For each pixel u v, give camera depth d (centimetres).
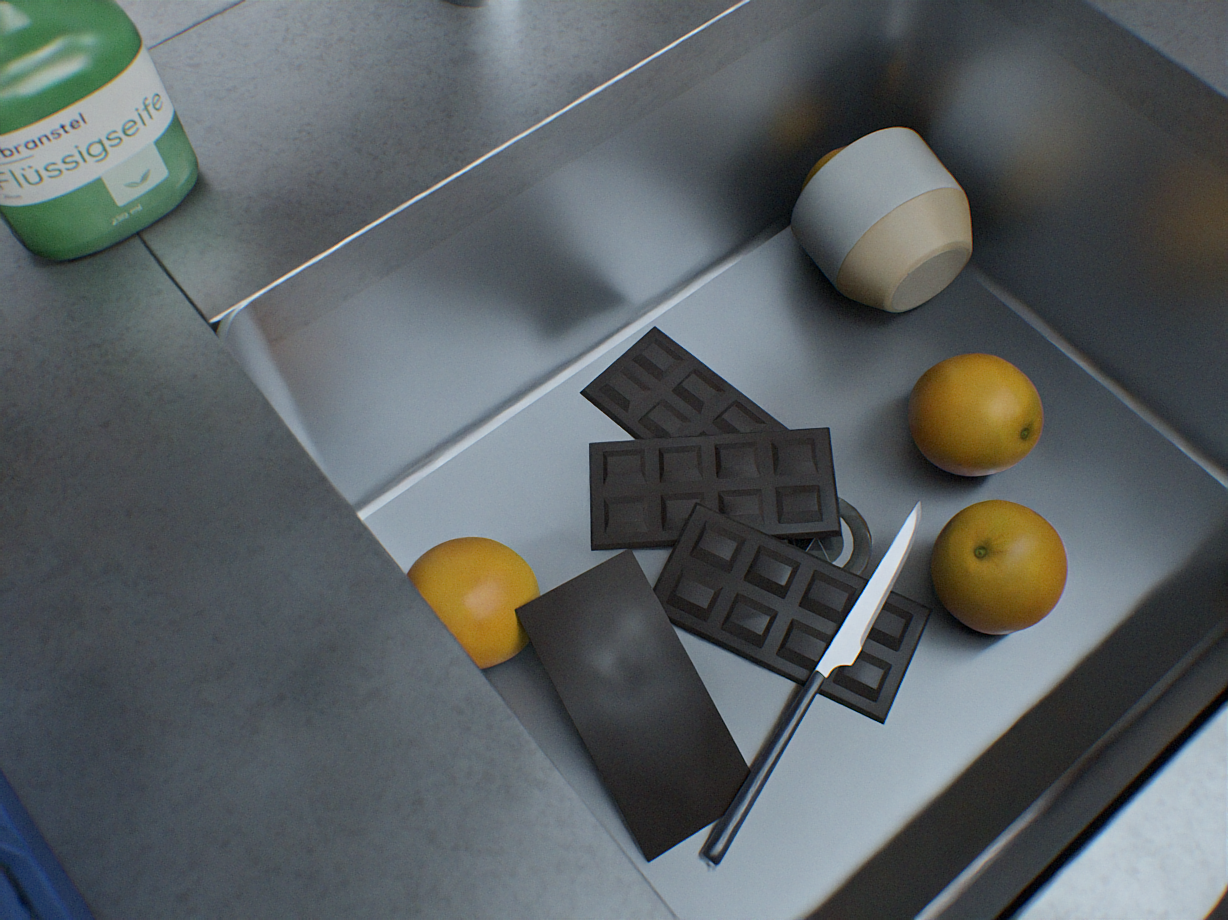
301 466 41.2
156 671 37.6
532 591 55.2
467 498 62.2
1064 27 53.9
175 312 44.4
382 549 39.6
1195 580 59.5
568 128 50.3
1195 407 61.3
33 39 38.2
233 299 44.7
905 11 61.0
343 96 49.7
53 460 41.4
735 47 54.3
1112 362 64.4
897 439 63.6
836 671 56.8
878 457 63.1
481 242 52.0
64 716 37.0
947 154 65.3
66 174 41.9
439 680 37.4
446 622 52.8
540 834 35.1
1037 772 55.0
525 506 61.9
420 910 34.1
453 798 35.6
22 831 33.6
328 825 35.3
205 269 45.4
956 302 67.9
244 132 48.8
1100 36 52.6
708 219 64.6
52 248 44.4
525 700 56.9
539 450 63.5
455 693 37.2
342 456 57.1
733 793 54.1
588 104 50.0
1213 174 52.0
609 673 54.1
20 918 28.8
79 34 39.2
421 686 37.3
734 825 53.1
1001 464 58.4
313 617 38.5
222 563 39.4
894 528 61.1
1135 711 56.2
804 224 64.7
